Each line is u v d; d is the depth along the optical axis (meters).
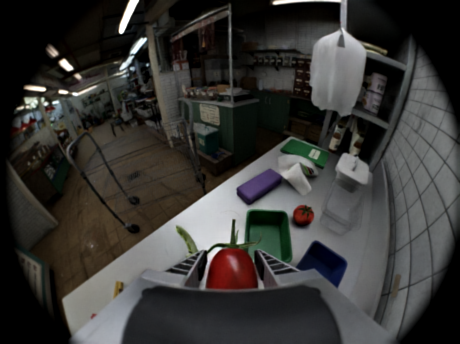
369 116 0.471
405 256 0.134
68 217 1.250
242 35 2.165
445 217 0.068
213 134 1.689
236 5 1.758
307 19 1.313
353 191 0.414
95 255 0.961
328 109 0.576
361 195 0.416
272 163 0.563
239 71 2.403
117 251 1.042
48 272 0.550
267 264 0.087
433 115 0.124
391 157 0.387
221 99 1.600
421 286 0.062
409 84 0.250
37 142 1.259
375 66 0.395
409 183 0.215
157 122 2.707
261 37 2.054
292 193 0.441
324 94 0.543
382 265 0.165
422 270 0.076
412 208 0.173
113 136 3.442
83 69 2.946
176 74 1.793
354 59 0.348
